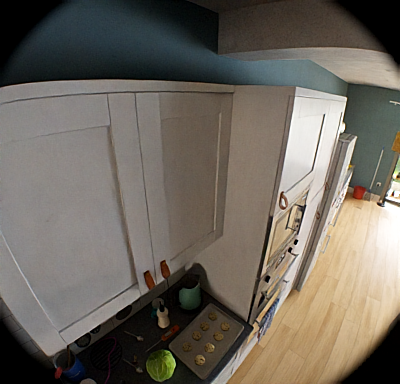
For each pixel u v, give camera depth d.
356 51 0.727
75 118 0.431
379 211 4.167
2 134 0.336
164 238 0.772
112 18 0.673
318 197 1.635
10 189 0.381
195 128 0.727
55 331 0.534
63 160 0.447
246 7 0.914
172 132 0.657
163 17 0.814
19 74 0.532
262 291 1.156
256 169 0.852
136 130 0.552
